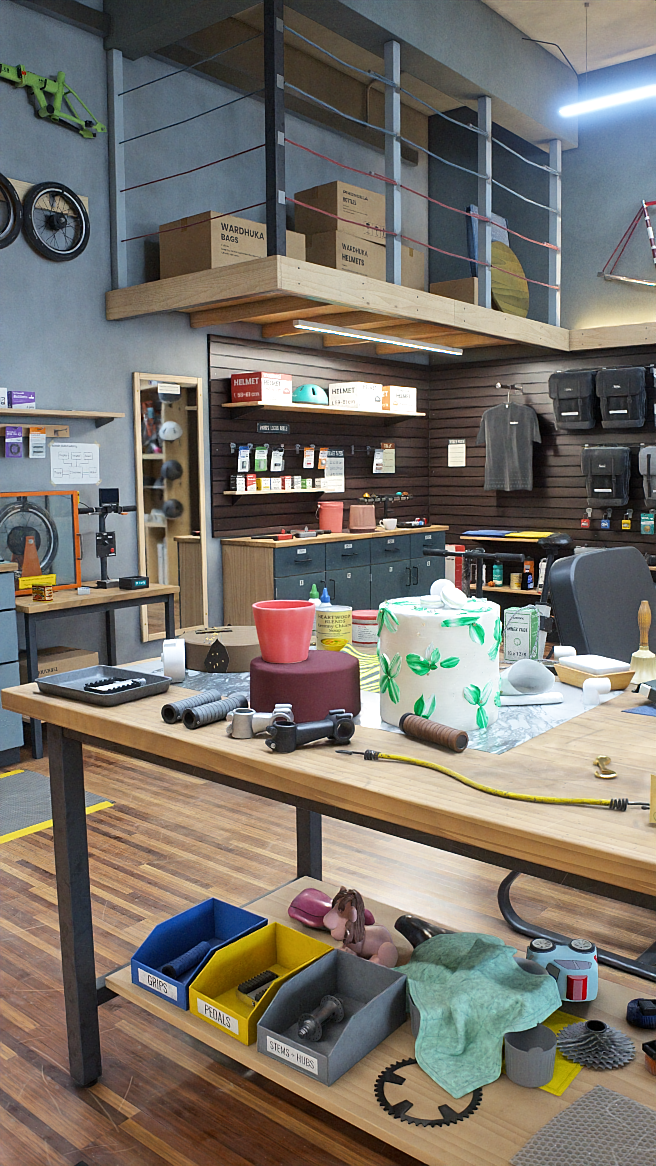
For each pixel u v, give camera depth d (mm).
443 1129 1436
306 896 2112
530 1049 1514
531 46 5664
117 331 4927
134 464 5088
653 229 5996
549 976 1698
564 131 6081
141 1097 1854
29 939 2504
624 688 1731
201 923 2019
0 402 4275
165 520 5271
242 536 5784
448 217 6967
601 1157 1364
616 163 6100
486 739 1423
